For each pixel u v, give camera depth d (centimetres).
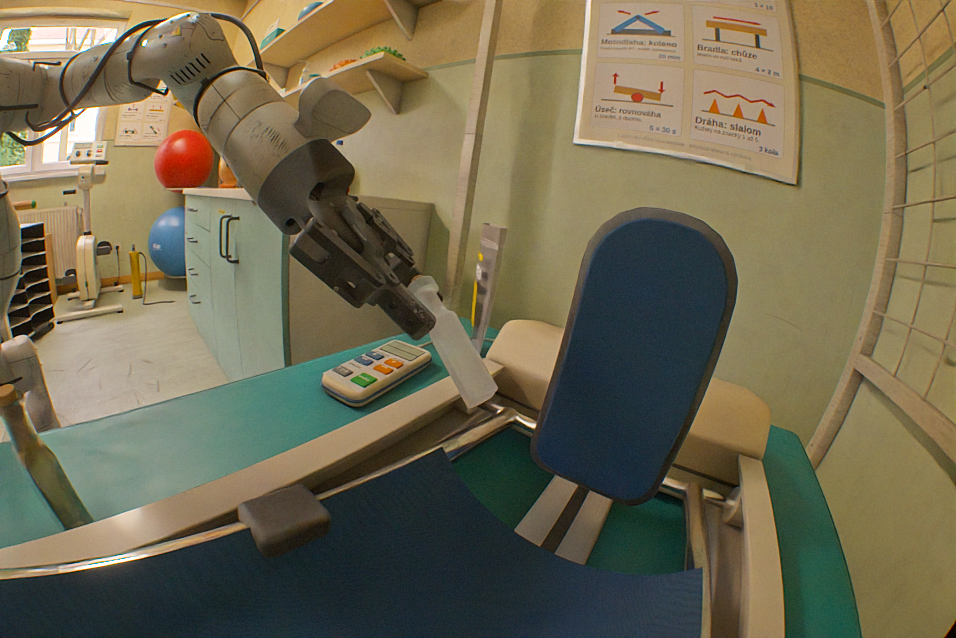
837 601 8.8
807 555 15.2
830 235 41.3
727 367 58.8
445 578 12.8
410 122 101.5
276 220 21.3
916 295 21.0
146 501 16.2
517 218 85.0
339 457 18.2
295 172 19.7
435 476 18.2
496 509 25.6
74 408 72.7
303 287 72.3
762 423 21.5
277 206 20.4
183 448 23.3
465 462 31.2
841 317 41.3
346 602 9.7
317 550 10.9
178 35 14.8
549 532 20.8
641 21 55.4
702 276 18.4
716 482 22.6
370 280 19.6
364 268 19.3
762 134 46.6
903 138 21.0
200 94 18.8
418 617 10.3
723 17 43.6
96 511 12.5
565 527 21.3
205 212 110.6
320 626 8.2
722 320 18.1
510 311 90.1
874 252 34.6
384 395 40.9
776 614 6.9
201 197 115.1
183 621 5.2
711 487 22.9
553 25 68.7
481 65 72.9
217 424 28.1
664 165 61.7
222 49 18.8
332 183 21.9
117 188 182.4
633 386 20.7
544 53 72.0
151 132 192.2
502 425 26.4
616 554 20.7
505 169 84.7
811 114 38.6
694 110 54.4
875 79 24.7
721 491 21.4
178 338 151.8
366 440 20.3
